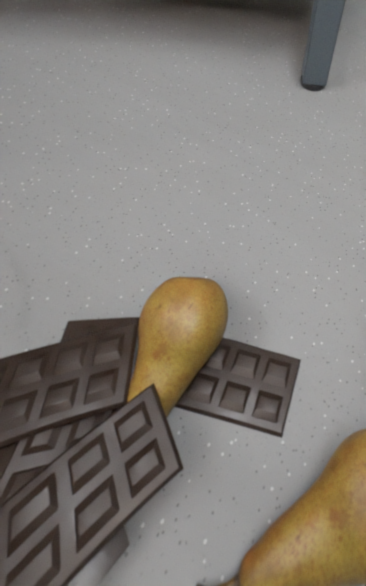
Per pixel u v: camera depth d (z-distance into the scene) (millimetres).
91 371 429
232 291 529
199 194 611
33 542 367
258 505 410
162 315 429
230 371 470
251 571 369
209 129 693
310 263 569
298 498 417
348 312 536
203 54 815
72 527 367
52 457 399
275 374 471
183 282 450
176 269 536
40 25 793
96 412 409
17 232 537
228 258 556
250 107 741
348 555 364
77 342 447
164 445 386
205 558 388
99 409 409
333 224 614
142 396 405
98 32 807
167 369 417
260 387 465
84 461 382
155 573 381
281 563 367
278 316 519
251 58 830
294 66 836
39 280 504
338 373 489
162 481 375
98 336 449
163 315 428
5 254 518
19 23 788
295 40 894
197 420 441
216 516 402
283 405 458
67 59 747
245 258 559
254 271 550
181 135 676
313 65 761
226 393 453
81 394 417
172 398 418
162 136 669
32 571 358
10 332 468
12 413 411
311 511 379
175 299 436
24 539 368
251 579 368
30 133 635
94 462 381
